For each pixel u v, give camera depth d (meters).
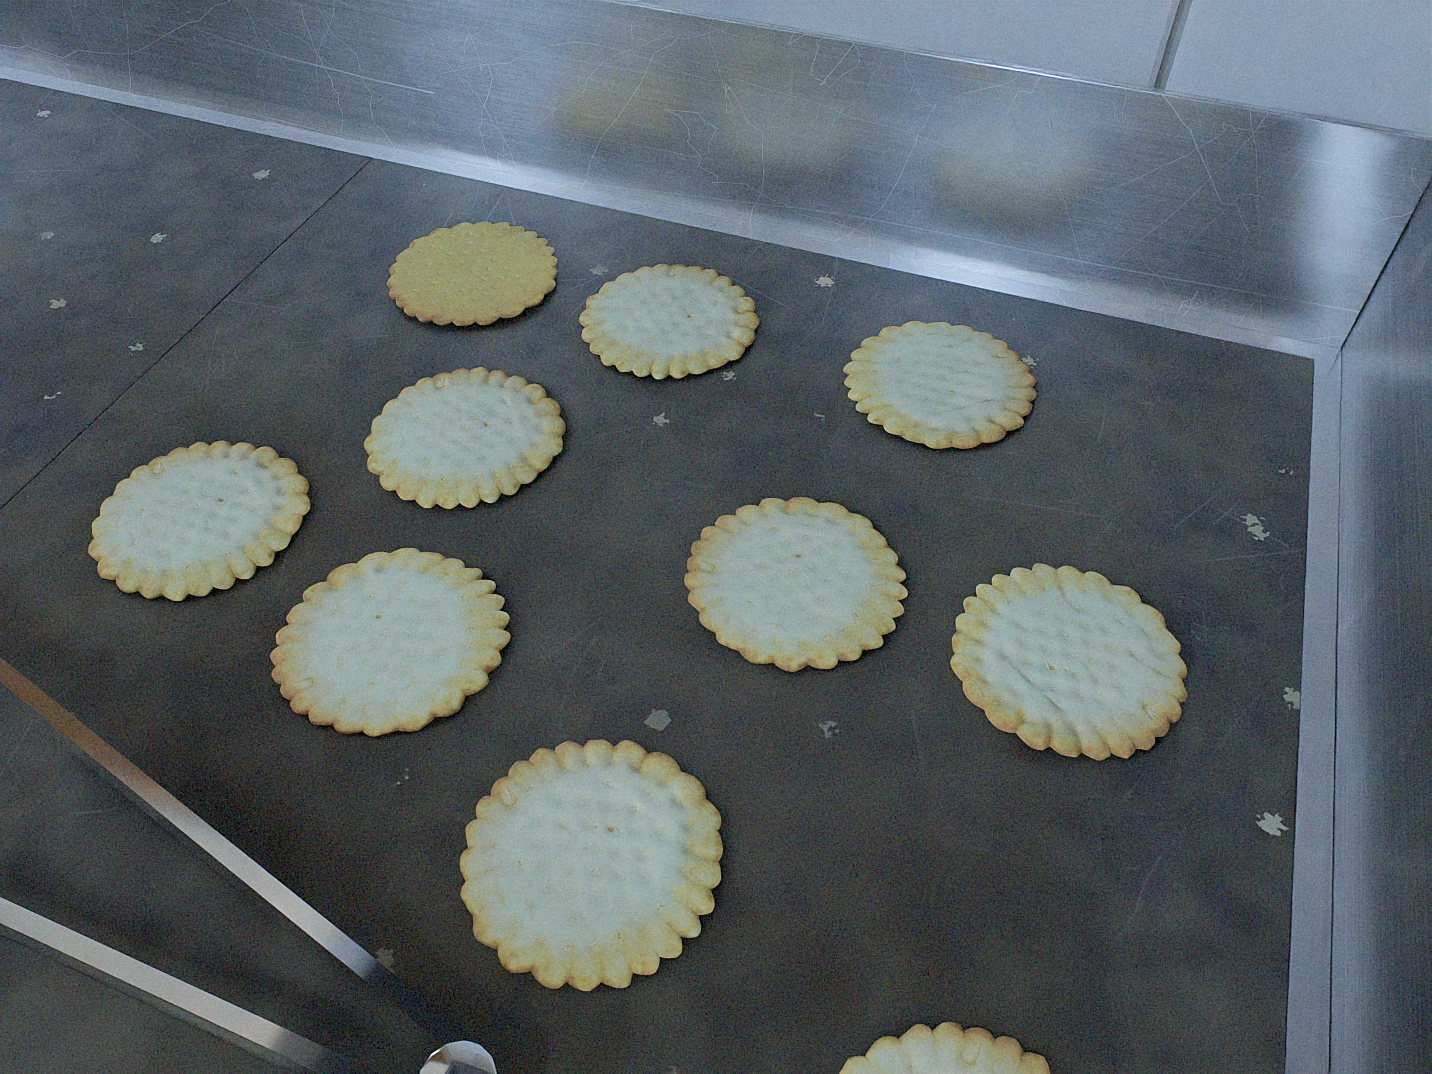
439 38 0.446
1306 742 0.301
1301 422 0.381
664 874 0.272
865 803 0.289
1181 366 0.399
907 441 0.375
